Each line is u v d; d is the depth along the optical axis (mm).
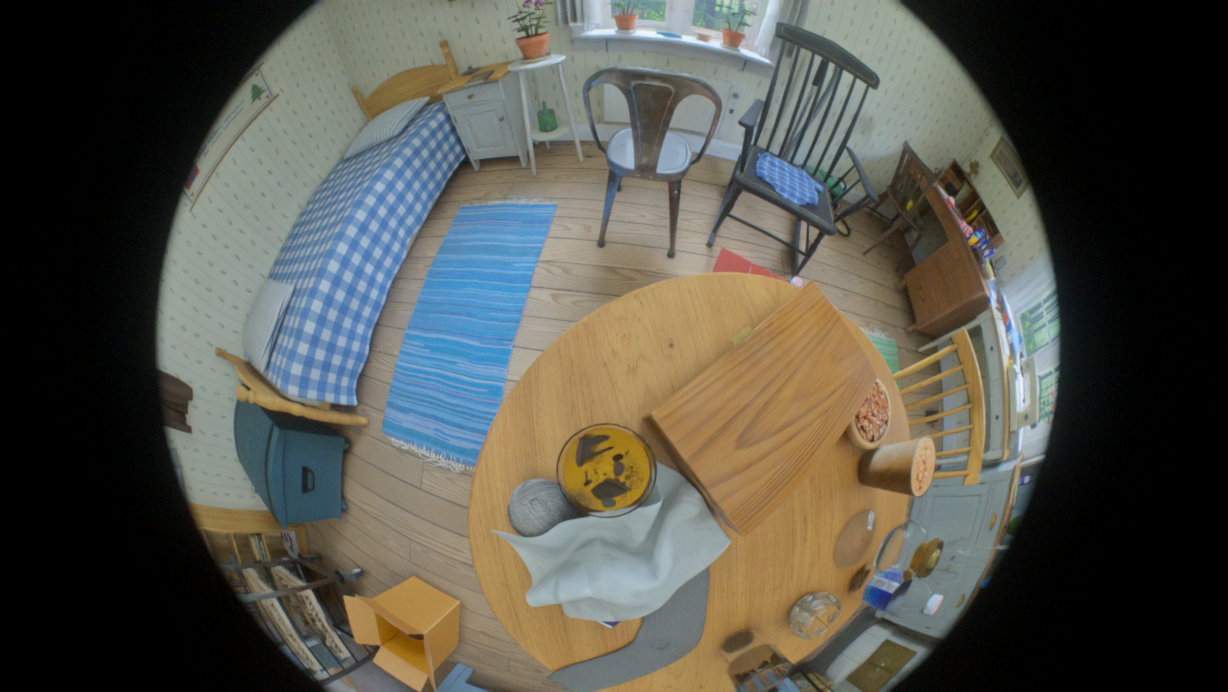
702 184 1454
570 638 239
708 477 238
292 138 559
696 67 974
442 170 1271
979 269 458
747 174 918
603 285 1237
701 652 218
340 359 838
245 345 526
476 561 280
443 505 937
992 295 396
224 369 445
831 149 1164
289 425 639
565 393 356
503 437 338
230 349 503
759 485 232
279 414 661
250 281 630
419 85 1001
